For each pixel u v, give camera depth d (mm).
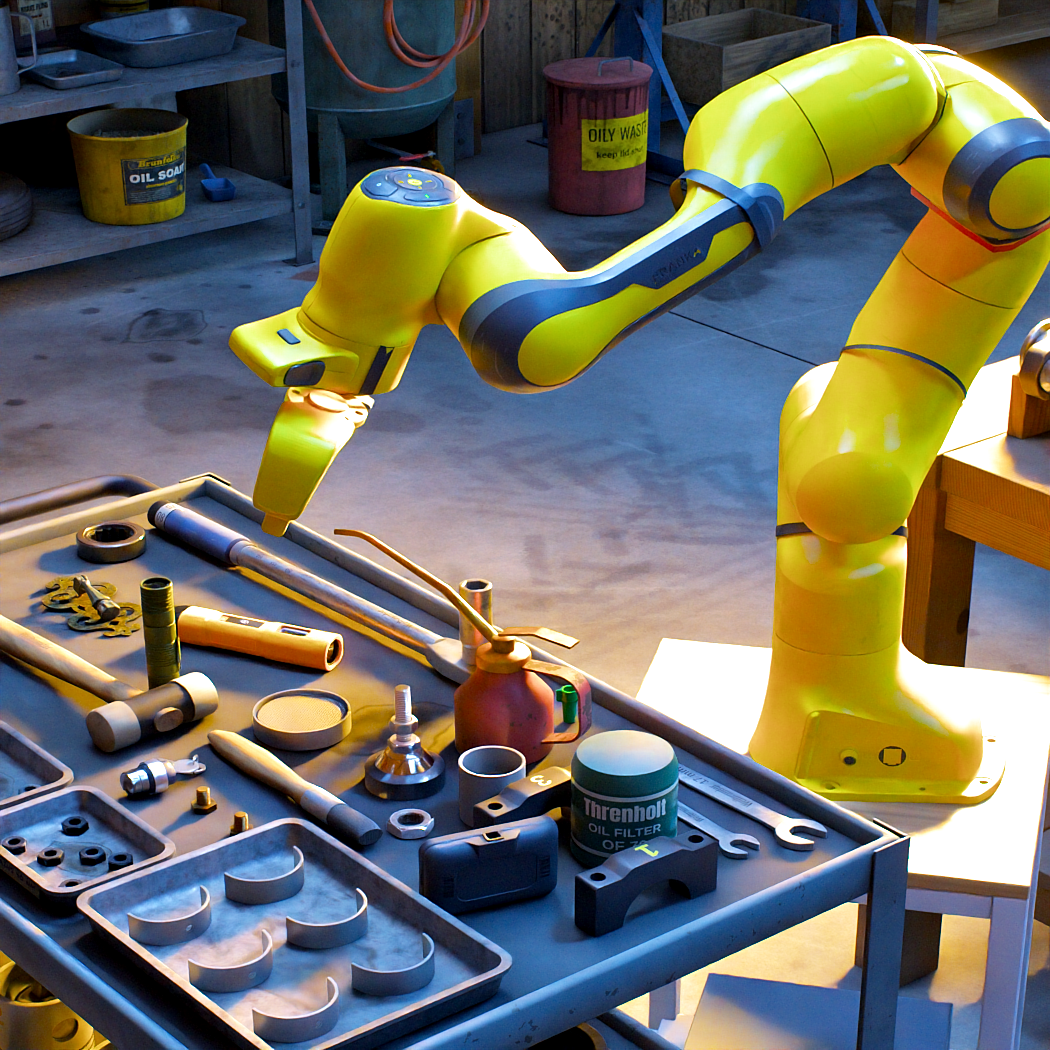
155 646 2113
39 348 5118
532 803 1902
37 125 5733
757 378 4932
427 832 1938
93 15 5716
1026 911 2180
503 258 1910
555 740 2027
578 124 5777
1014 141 1960
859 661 2275
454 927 1777
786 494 2284
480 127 6318
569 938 1811
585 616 4000
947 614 2853
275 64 5348
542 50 6529
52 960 1773
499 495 4432
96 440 4675
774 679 2327
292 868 1892
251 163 6119
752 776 2001
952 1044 2974
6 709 2128
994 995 2227
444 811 1972
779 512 2293
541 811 1911
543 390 1914
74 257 5229
